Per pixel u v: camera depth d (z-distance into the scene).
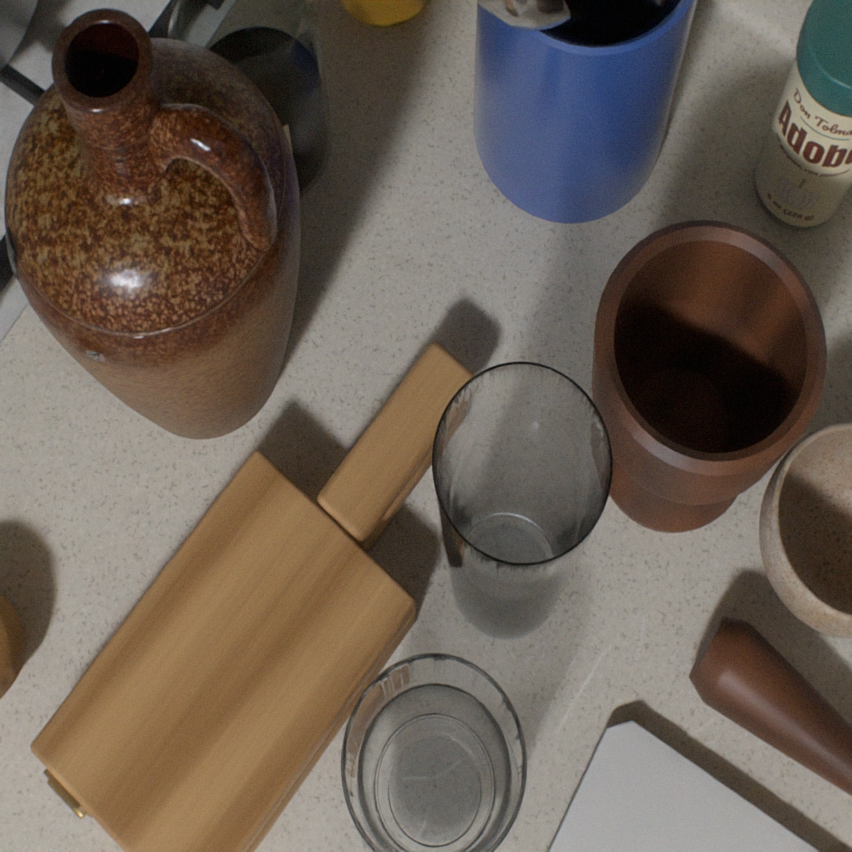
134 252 0.578
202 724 0.673
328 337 0.771
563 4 0.566
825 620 0.665
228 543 0.700
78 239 0.581
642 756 0.691
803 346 0.637
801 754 0.679
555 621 0.723
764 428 0.678
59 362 0.768
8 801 0.698
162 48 0.612
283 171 0.613
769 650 0.686
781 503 0.716
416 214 0.793
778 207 0.775
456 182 0.799
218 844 0.656
